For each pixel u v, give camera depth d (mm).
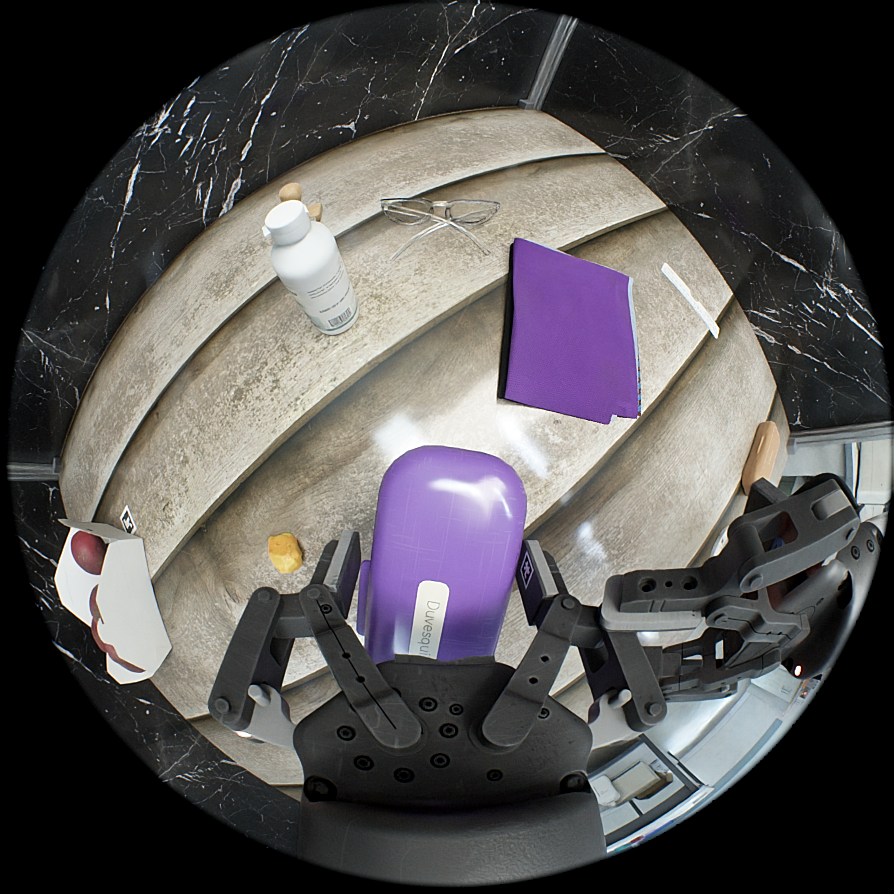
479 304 331
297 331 310
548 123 380
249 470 297
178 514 281
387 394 316
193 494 286
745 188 176
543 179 357
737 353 379
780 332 318
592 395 325
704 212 317
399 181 333
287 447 303
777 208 137
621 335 335
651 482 340
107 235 118
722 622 55
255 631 71
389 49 132
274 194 315
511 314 323
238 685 51
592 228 357
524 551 135
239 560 289
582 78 214
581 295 331
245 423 299
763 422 363
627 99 204
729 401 367
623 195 375
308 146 292
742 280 347
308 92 169
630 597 78
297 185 247
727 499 357
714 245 357
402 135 342
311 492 303
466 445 320
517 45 152
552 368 321
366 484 309
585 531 328
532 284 323
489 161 350
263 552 293
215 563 284
